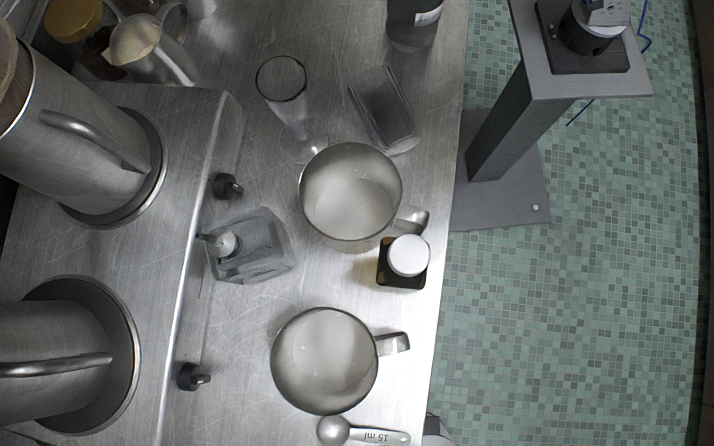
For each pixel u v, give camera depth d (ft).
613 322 4.531
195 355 1.726
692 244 4.678
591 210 4.757
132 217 1.654
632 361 4.450
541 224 4.731
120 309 1.583
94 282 1.608
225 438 1.744
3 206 1.741
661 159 4.866
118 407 1.507
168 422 1.561
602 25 2.112
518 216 4.704
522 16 2.420
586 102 4.994
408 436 1.737
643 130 4.932
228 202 1.927
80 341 1.382
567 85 2.340
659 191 4.794
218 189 1.743
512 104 3.207
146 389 1.546
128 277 1.623
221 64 2.051
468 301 4.588
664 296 4.574
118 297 1.603
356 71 2.037
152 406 1.535
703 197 4.780
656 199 4.777
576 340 4.502
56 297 1.576
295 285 1.860
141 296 1.610
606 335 4.506
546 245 4.689
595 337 4.504
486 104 4.987
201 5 2.014
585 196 4.786
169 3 1.765
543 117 3.131
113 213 1.635
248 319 1.835
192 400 1.720
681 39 5.173
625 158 4.867
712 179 4.494
